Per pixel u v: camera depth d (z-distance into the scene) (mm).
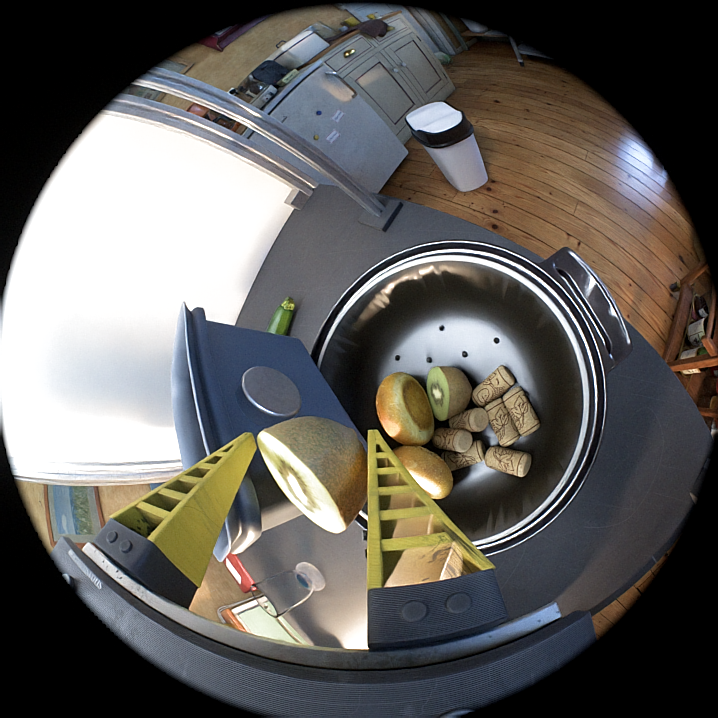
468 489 225
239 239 486
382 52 533
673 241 285
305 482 86
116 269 309
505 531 147
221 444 120
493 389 209
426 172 1071
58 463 298
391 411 216
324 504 86
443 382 221
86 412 372
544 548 193
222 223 433
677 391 106
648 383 141
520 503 160
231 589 842
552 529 194
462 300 237
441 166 845
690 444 75
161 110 143
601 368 122
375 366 300
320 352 288
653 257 403
